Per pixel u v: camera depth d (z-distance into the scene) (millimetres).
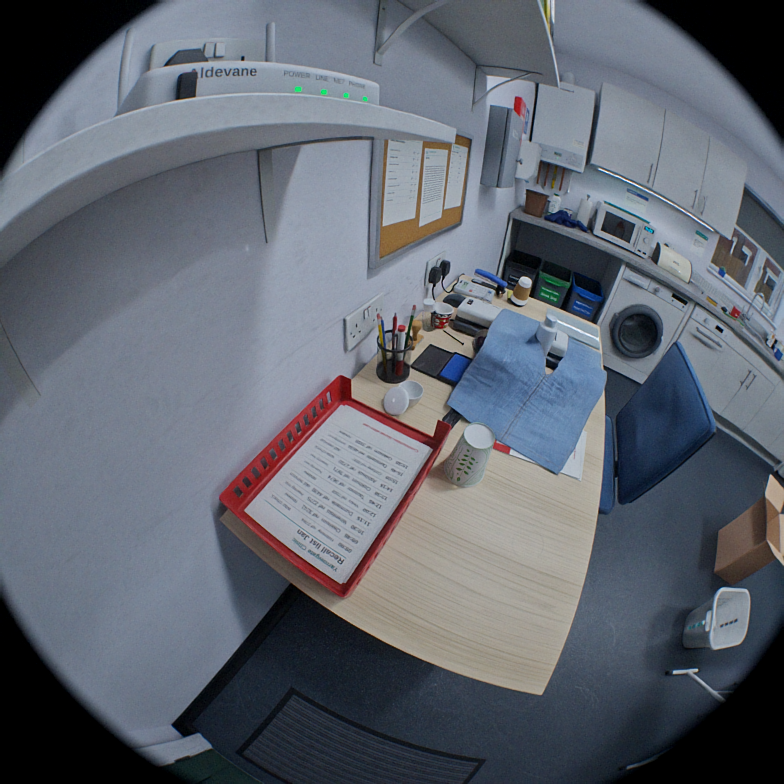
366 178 452
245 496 452
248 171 260
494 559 415
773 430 1068
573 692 549
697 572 794
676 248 1512
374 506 470
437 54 378
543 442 585
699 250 1371
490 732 477
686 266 1388
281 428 542
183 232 230
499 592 373
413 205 618
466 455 467
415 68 365
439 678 682
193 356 311
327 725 497
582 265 2140
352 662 718
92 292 160
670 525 1052
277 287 400
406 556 418
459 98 558
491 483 521
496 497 500
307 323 498
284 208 340
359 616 342
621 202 1609
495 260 1872
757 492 1030
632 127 991
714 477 1231
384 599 365
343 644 768
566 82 1078
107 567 211
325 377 620
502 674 270
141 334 232
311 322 507
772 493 579
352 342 645
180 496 347
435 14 239
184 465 344
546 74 444
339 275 521
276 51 165
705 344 1352
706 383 1487
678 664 437
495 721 516
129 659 203
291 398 539
